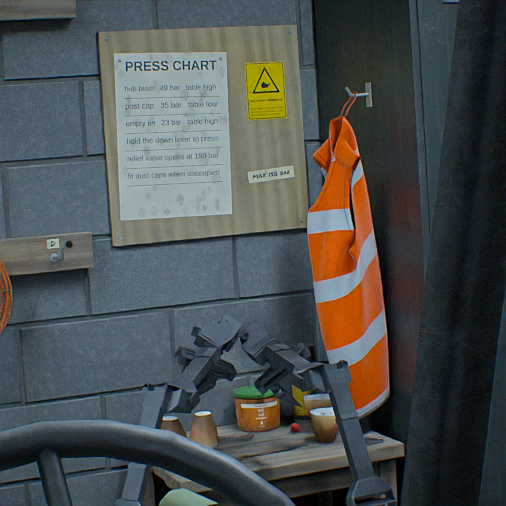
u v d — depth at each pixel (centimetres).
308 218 319.5
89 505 331.1
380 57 314.0
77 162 324.9
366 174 326.6
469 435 105.6
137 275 332.4
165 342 336.5
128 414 333.7
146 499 330.2
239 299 344.2
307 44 346.6
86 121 324.9
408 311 313.3
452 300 103.0
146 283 333.5
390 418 326.8
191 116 334.0
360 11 321.0
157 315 335.2
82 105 324.8
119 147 327.2
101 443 84.5
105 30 325.2
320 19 341.9
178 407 272.3
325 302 315.3
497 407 314.9
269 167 343.2
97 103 325.6
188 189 334.9
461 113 99.3
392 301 320.3
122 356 332.2
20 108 318.2
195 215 336.1
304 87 347.1
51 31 320.0
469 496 106.5
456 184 100.7
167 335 336.6
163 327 336.1
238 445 321.0
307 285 350.9
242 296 343.9
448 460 105.0
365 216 317.9
